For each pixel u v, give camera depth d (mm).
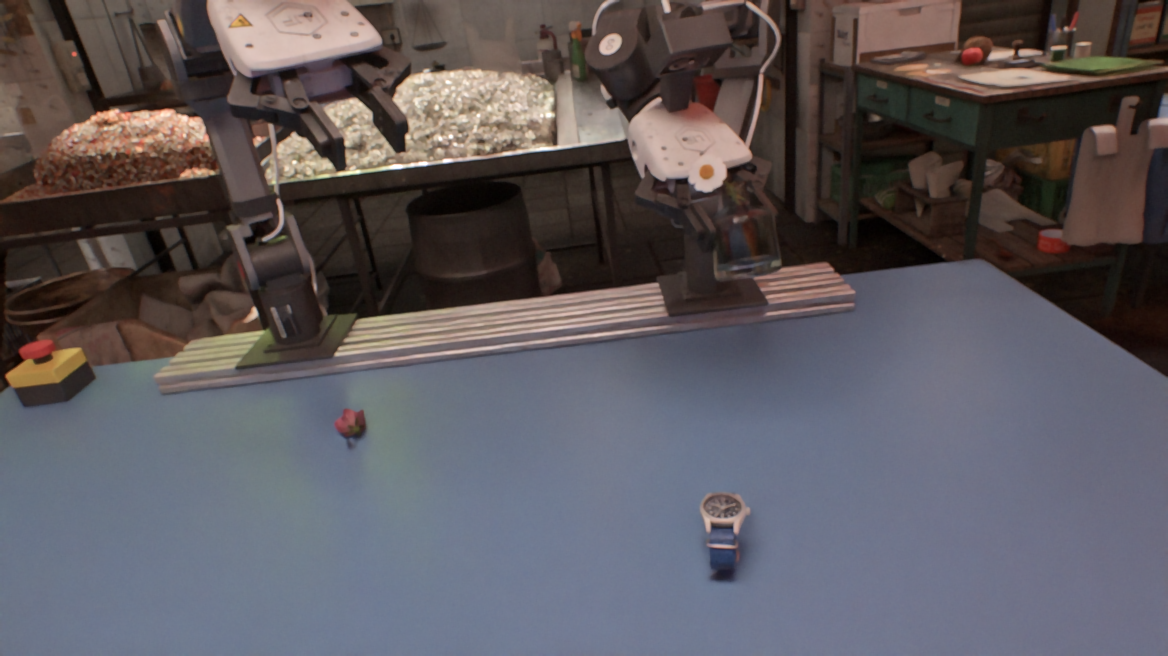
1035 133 2101
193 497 774
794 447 727
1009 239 2478
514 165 1952
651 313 985
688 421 791
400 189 2025
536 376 925
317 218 4835
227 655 573
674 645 531
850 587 559
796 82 3457
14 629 629
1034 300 950
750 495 669
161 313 2649
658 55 658
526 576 611
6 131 5420
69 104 3161
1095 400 739
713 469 710
